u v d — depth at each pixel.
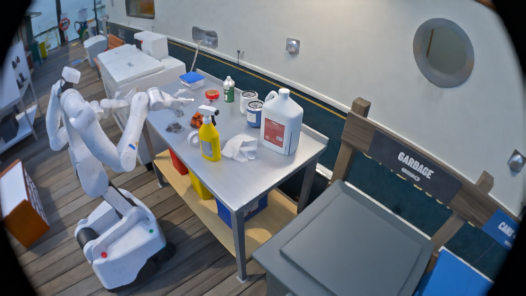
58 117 0.917
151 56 1.982
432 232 1.260
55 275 1.155
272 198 1.616
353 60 1.280
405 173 0.792
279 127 1.033
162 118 1.320
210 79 1.713
